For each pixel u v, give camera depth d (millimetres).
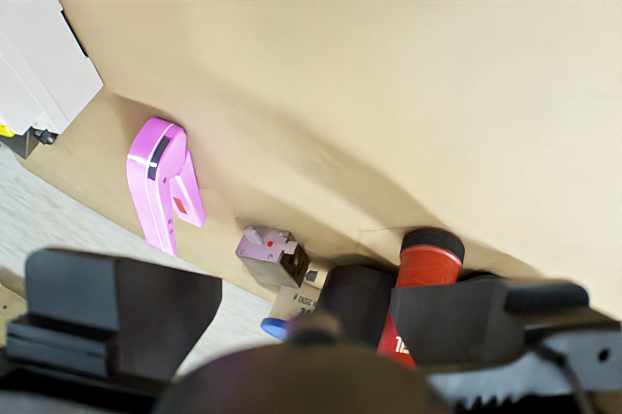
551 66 115
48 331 68
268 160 230
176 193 275
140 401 66
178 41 171
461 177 182
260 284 449
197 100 205
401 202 217
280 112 191
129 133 263
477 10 111
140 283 87
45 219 462
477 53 124
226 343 474
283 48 156
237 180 263
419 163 185
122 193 373
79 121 277
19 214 450
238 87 185
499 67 125
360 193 225
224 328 483
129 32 175
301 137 201
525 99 131
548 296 76
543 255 207
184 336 112
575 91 118
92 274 74
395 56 140
